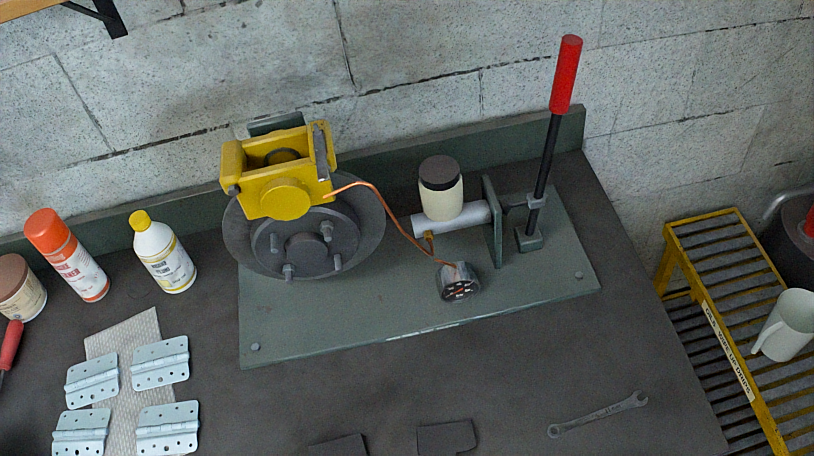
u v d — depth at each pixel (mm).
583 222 1049
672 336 889
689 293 1744
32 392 961
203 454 862
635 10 986
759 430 1574
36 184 1034
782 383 1184
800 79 1179
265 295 1020
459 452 811
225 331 998
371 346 948
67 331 1036
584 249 1001
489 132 1087
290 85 991
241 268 1064
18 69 853
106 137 993
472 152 1119
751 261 1389
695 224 1438
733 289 1309
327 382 917
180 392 933
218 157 1078
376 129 1100
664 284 1599
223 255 1104
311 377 926
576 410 839
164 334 1008
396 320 959
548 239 1021
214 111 1001
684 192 1414
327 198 796
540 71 1060
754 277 1320
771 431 1100
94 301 1070
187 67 924
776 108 1236
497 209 884
